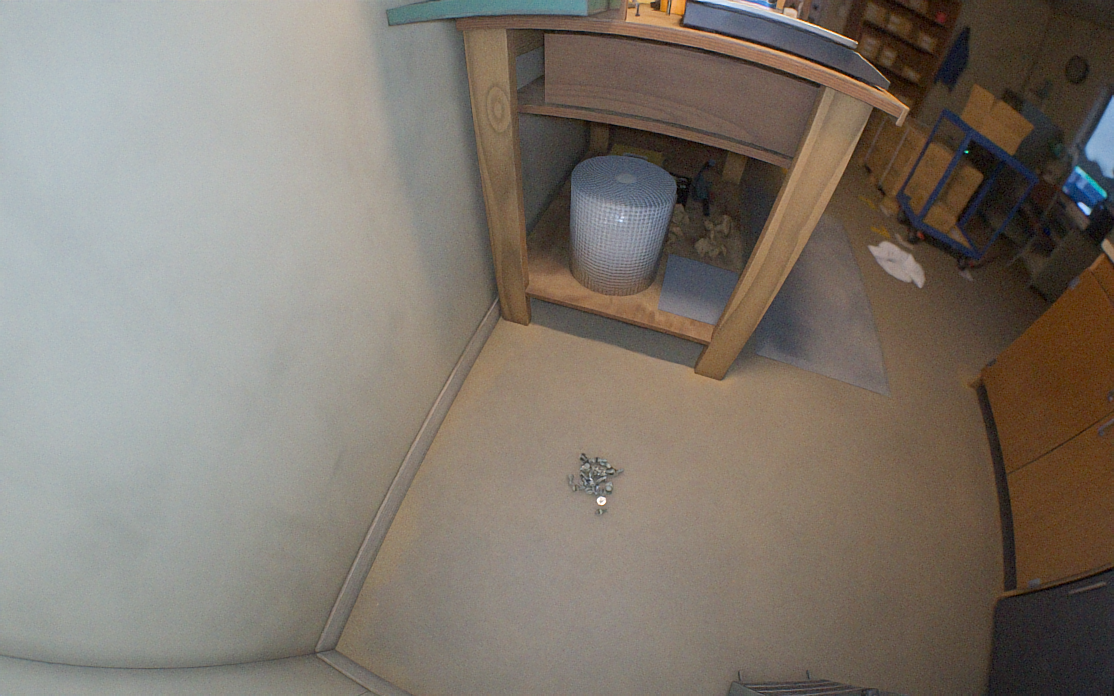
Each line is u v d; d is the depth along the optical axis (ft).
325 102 1.189
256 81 0.850
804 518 2.750
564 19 1.478
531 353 3.746
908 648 1.870
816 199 1.843
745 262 4.645
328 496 1.943
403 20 1.152
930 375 3.614
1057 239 4.442
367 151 1.549
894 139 5.596
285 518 1.589
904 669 1.759
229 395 1.174
